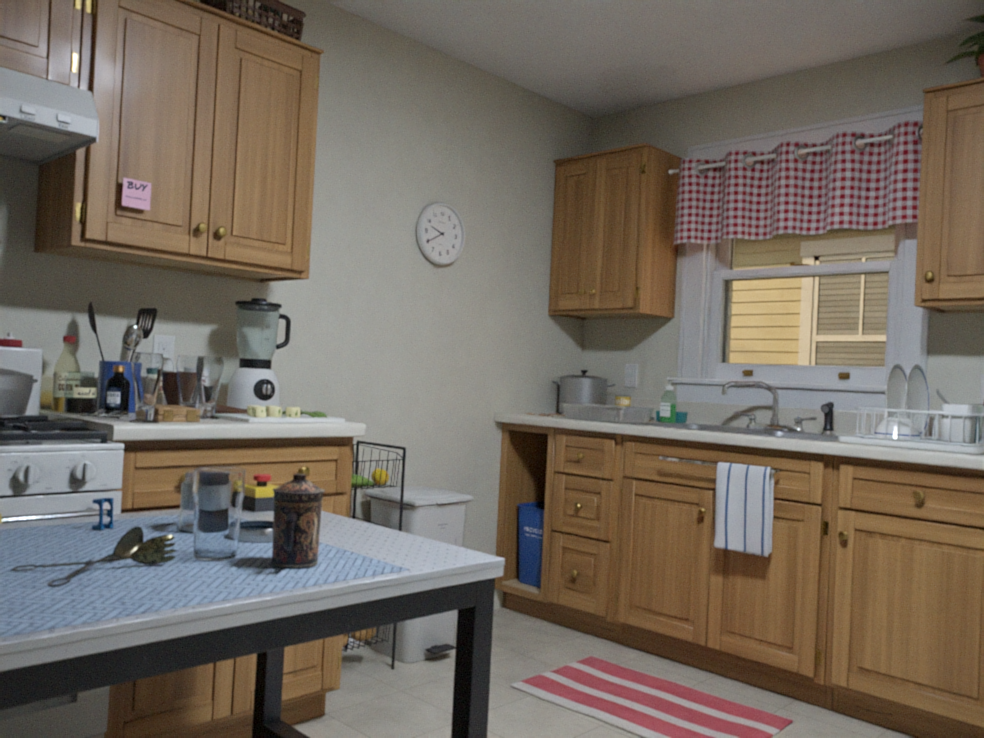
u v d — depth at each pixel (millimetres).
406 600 1390
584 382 3970
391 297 3407
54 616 1065
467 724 1505
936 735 2642
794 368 3587
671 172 3868
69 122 2082
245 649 1185
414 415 3512
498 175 3840
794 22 3125
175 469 2157
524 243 3980
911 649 2619
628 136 4184
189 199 2467
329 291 3190
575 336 4279
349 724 2548
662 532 3254
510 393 3937
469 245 3718
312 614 1262
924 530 2606
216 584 1255
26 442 1928
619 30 3266
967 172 2836
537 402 4078
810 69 3551
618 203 3827
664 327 3987
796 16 3075
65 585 1211
